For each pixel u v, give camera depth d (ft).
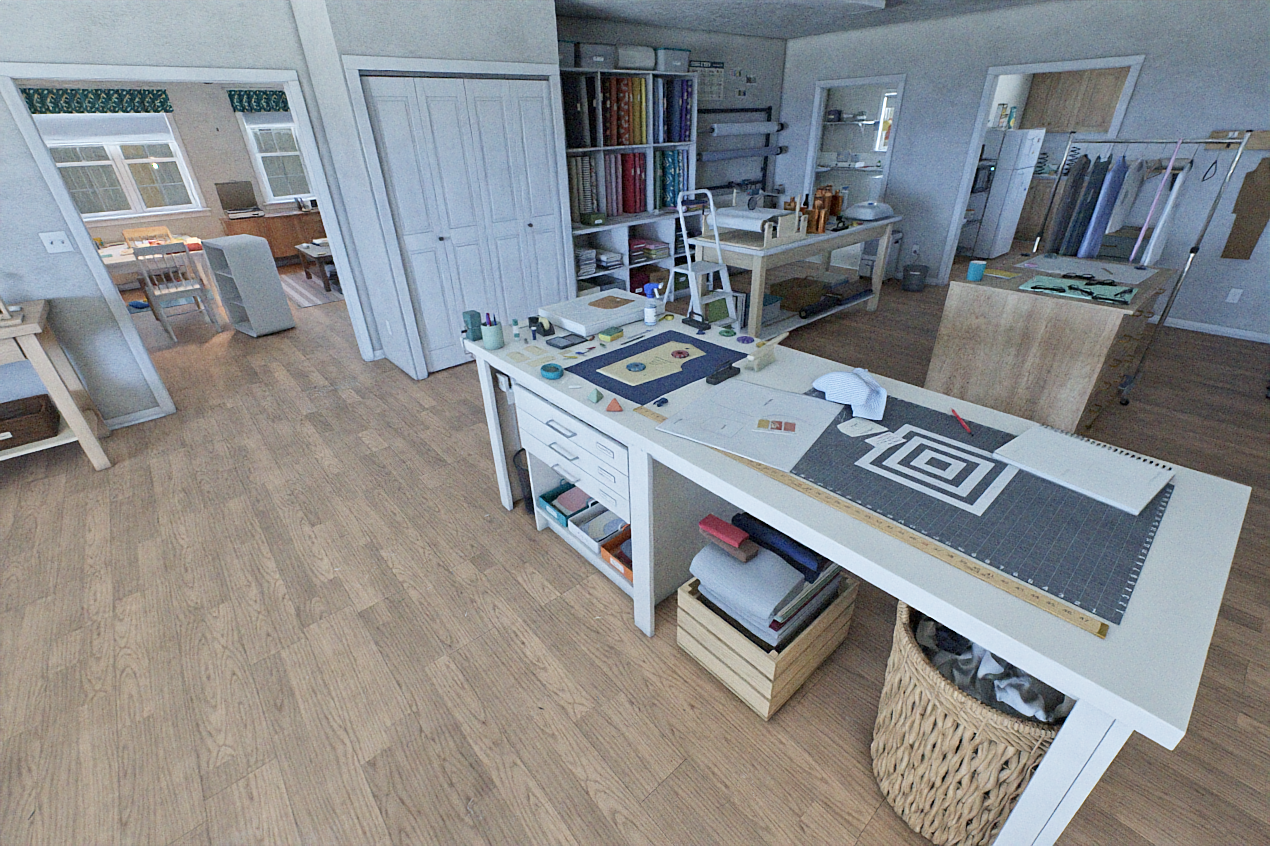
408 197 12.466
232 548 8.524
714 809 5.110
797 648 5.621
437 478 10.074
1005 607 3.318
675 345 7.335
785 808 5.101
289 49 11.886
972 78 17.567
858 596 7.326
